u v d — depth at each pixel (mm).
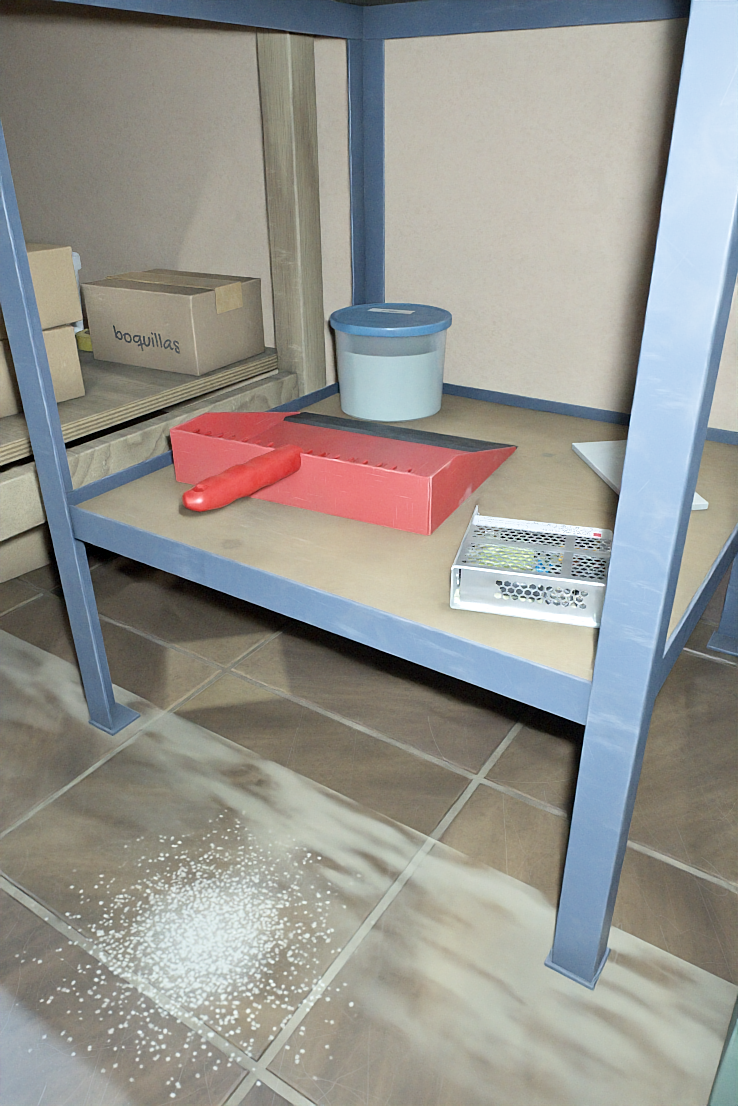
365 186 896
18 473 722
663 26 708
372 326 802
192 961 542
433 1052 488
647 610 393
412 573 564
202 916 573
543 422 848
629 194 777
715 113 297
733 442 786
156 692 800
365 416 855
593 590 494
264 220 1021
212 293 915
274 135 893
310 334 992
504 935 558
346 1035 498
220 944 553
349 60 824
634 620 399
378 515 629
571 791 678
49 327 818
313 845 629
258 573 547
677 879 598
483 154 838
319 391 917
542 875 602
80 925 567
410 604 528
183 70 999
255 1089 470
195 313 900
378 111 854
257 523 637
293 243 936
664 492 365
